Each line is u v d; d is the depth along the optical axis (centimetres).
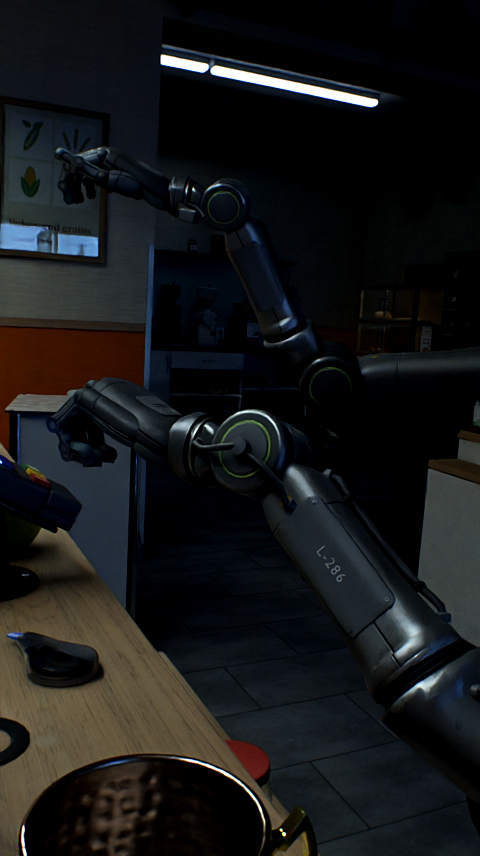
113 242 337.9
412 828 180.7
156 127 337.4
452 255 693.6
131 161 112.3
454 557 274.7
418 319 715.5
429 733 49.4
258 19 345.9
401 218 790.7
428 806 189.5
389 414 299.2
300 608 317.1
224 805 30.0
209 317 743.4
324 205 824.4
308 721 227.5
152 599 317.7
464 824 183.0
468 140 695.7
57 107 316.3
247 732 219.6
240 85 611.8
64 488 78.2
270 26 351.9
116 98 327.9
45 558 83.5
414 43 363.6
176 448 65.8
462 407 300.5
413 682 50.6
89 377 343.5
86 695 54.4
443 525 280.1
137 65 329.3
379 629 53.6
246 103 626.7
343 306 855.7
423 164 755.9
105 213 332.2
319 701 240.0
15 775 44.5
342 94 598.3
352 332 866.4
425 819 184.3
